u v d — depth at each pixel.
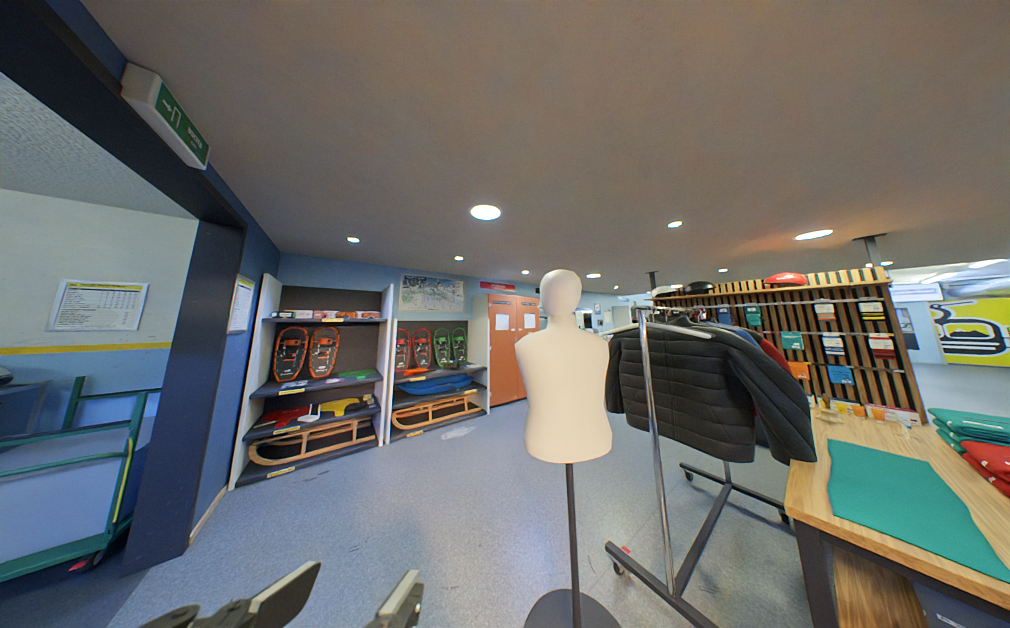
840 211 1.457
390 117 0.766
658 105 0.731
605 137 0.857
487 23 0.527
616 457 1.815
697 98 0.709
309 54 0.585
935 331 5.524
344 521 1.248
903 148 0.923
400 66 0.614
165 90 0.647
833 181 1.140
